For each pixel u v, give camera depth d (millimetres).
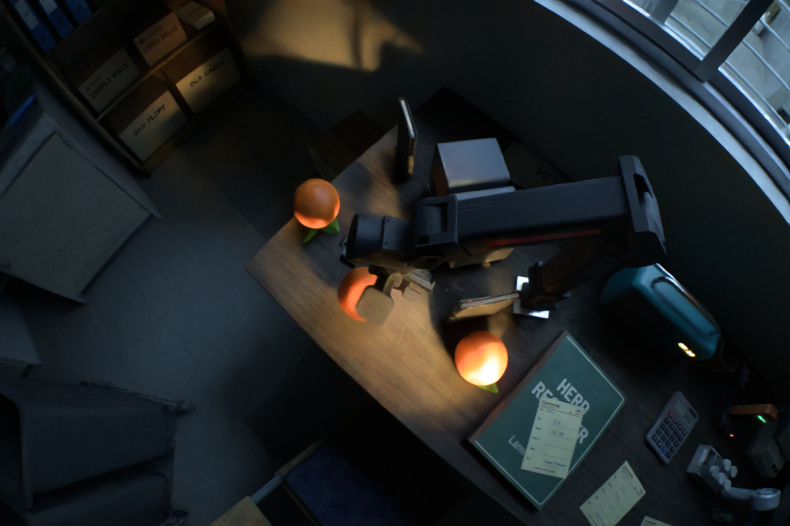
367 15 874
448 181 630
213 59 1468
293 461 871
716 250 619
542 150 834
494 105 836
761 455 558
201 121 1682
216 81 1580
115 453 787
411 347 687
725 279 642
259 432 1282
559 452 610
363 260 458
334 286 717
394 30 858
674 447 620
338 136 1221
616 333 713
